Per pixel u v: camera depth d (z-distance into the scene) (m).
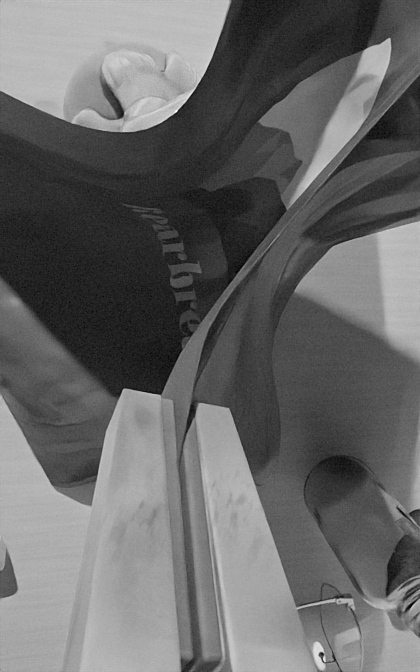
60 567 0.293
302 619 0.346
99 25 0.215
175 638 0.052
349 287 0.277
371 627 0.363
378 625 0.364
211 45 0.226
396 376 0.301
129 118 0.145
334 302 0.278
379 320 0.287
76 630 0.054
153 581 0.055
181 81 0.161
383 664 0.379
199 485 0.068
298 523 0.320
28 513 0.278
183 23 0.221
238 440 0.075
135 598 0.053
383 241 0.273
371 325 0.287
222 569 0.059
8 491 0.272
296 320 0.276
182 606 0.056
